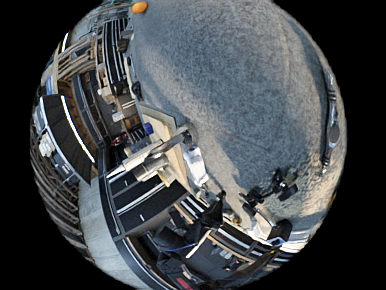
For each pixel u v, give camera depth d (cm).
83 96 171.5
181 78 18.7
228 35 7.5
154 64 23.0
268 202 14.7
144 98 43.7
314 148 5.0
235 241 64.4
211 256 71.6
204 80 15.0
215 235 79.5
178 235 16.6
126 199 129.5
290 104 7.0
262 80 8.3
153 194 140.6
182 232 118.9
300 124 6.6
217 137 20.1
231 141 17.6
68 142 108.4
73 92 155.6
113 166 238.9
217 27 7.4
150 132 48.3
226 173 23.0
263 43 5.2
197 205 118.8
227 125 16.1
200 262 63.3
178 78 19.3
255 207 16.3
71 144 120.5
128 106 200.3
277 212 12.6
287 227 7.2
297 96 5.7
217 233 81.5
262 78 8.2
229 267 40.9
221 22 6.4
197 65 14.2
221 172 24.5
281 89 6.9
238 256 42.4
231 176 22.0
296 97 5.9
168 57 17.8
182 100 22.1
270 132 10.5
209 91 15.5
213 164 25.7
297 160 8.0
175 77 19.8
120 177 169.8
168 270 6.8
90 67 153.1
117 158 269.0
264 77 7.9
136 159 37.0
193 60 14.1
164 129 36.3
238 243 60.5
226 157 20.6
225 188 26.5
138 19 15.1
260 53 6.4
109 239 78.9
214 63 11.9
